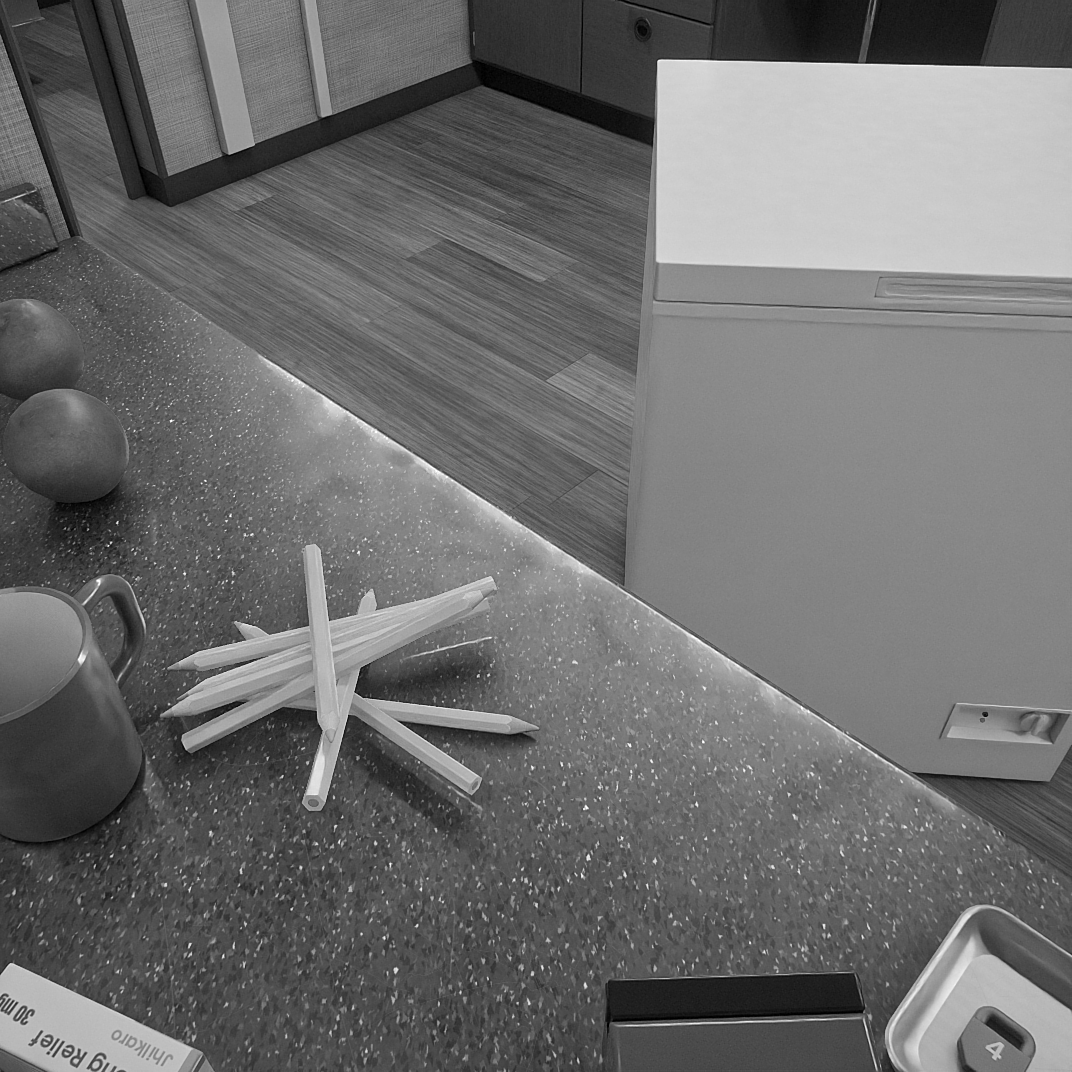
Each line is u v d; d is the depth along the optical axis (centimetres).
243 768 52.2
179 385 76.1
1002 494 117.6
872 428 112.9
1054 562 124.0
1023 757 150.7
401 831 49.5
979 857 48.2
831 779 51.3
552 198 296.4
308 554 60.3
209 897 47.2
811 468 117.5
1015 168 115.6
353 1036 42.7
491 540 63.9
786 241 104.1
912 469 116.3
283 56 298.4
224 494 67.3
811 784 51.2
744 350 107.6
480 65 354.6
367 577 61.7
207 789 51.3
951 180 113.6
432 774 51.8
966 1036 41.6
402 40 326.2
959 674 139.4
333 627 55.4
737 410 112.9
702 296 103.5
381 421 221.6
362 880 47.7
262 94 299.3
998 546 123.1
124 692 55.7
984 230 105.4
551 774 51.7
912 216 107.7
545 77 328.1
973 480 116.6
